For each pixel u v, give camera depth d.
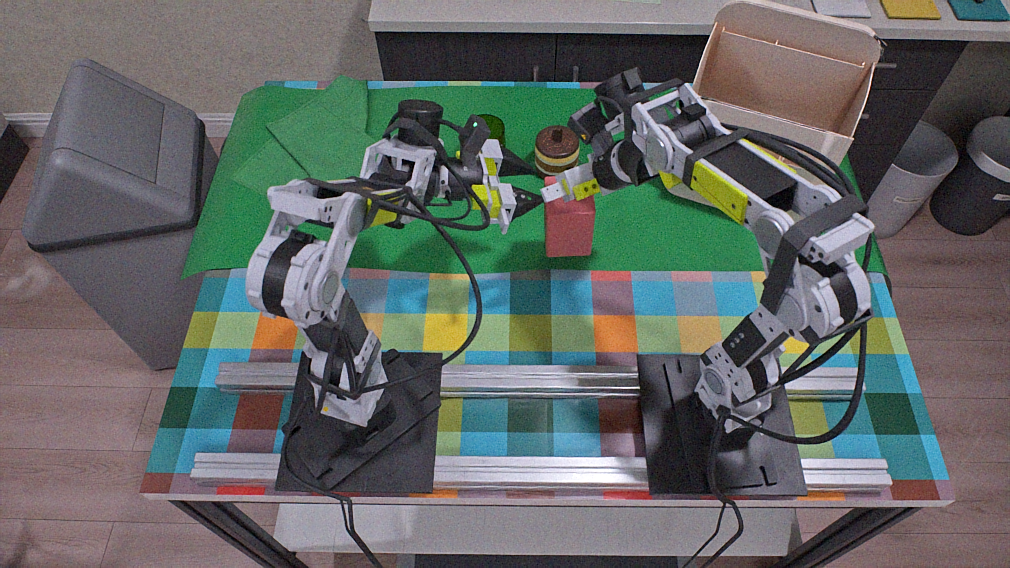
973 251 2.303
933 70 1.624
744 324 0.800
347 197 0.729
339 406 0.963
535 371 1.096
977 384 2.036
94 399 2.008
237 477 1.002
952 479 1.881
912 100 1.701
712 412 0.971
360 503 1.090
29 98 2.452
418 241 1.285
